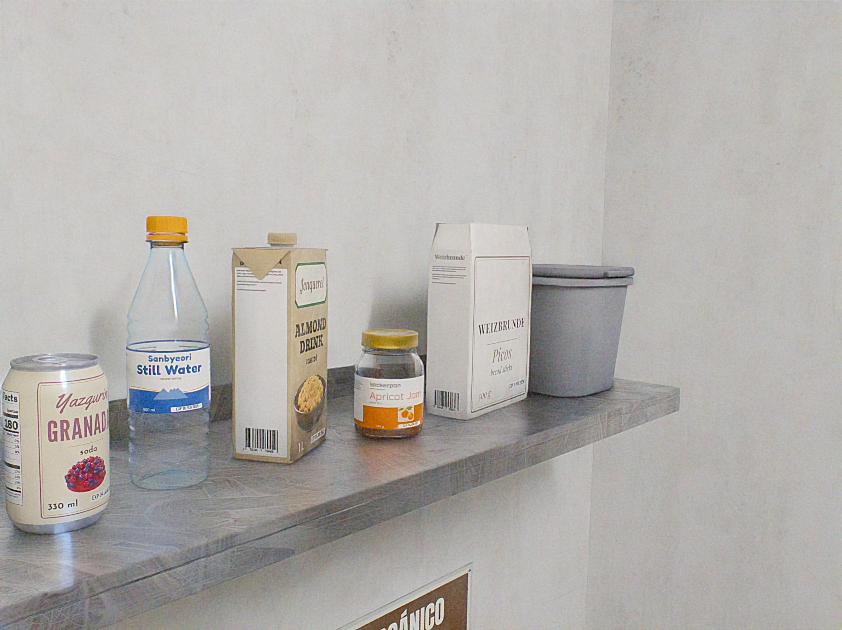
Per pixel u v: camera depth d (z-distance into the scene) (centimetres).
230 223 80.4
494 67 112.7
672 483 135.3
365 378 74.1
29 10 63.7
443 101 104.6
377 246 97.2
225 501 55.9
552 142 126.3
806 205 117.4
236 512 53.7
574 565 144.3
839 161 113.9
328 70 88.7
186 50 74.9
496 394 88.0
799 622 121.9
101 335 70.8
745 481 126.4
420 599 109.4
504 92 115.0
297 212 87.0
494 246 85.2
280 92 83.8
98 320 70.4
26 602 40.4
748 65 122.1
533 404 92.1
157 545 47.7
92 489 49.8
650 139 134.2
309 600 93.4
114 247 71.0
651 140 134.1
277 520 52.9
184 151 75.6
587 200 136.6
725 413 128.0
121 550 46.8
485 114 112.0
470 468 69.6
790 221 119.1
